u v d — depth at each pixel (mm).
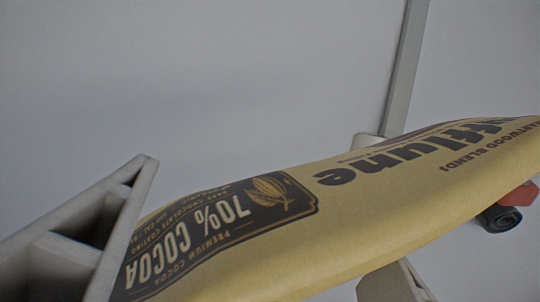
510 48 387
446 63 361
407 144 97
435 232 67
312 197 77
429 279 406
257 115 311
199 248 70
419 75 353
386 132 333
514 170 75
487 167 75
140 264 78
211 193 93
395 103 334
